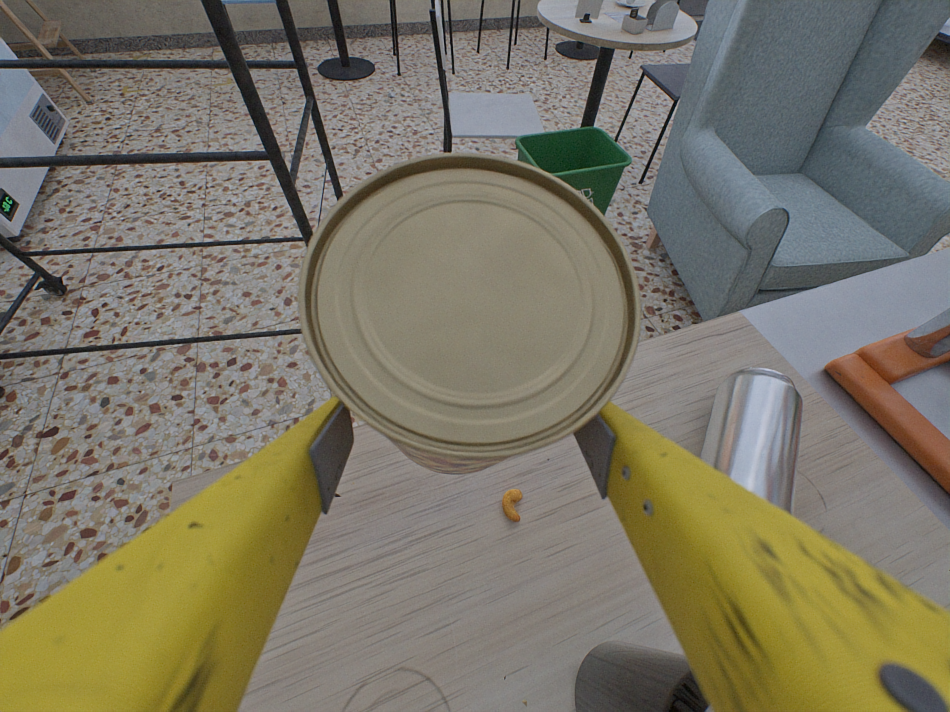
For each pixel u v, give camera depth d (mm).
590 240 92
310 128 2395
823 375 413
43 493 1125
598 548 304
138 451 1210
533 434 74
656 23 1522
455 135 1540
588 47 3417
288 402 1333
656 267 1837
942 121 2987
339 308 79
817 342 439
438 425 73
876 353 396
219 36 612
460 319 82
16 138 1747
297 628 265
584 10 1526
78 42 2762
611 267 90
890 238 1385
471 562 294
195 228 1813
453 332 81
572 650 266
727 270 1328
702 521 54
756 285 1323
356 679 251
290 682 249
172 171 2060
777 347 432
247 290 1613
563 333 83
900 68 1336
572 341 83
